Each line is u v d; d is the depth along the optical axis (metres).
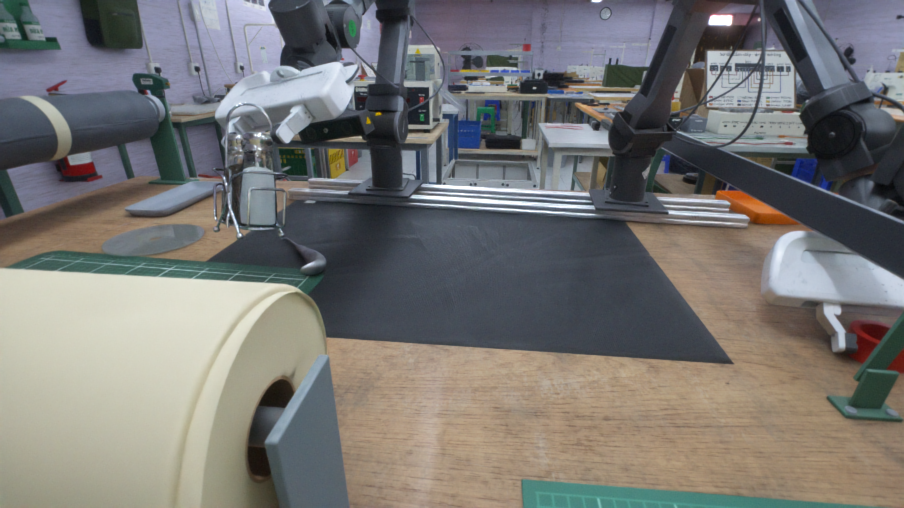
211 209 0.848
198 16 3.342
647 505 0.285
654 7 11.099
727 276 0.597
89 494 0.123
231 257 0.642
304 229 0.750
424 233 0.737
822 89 0.485
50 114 0.695
